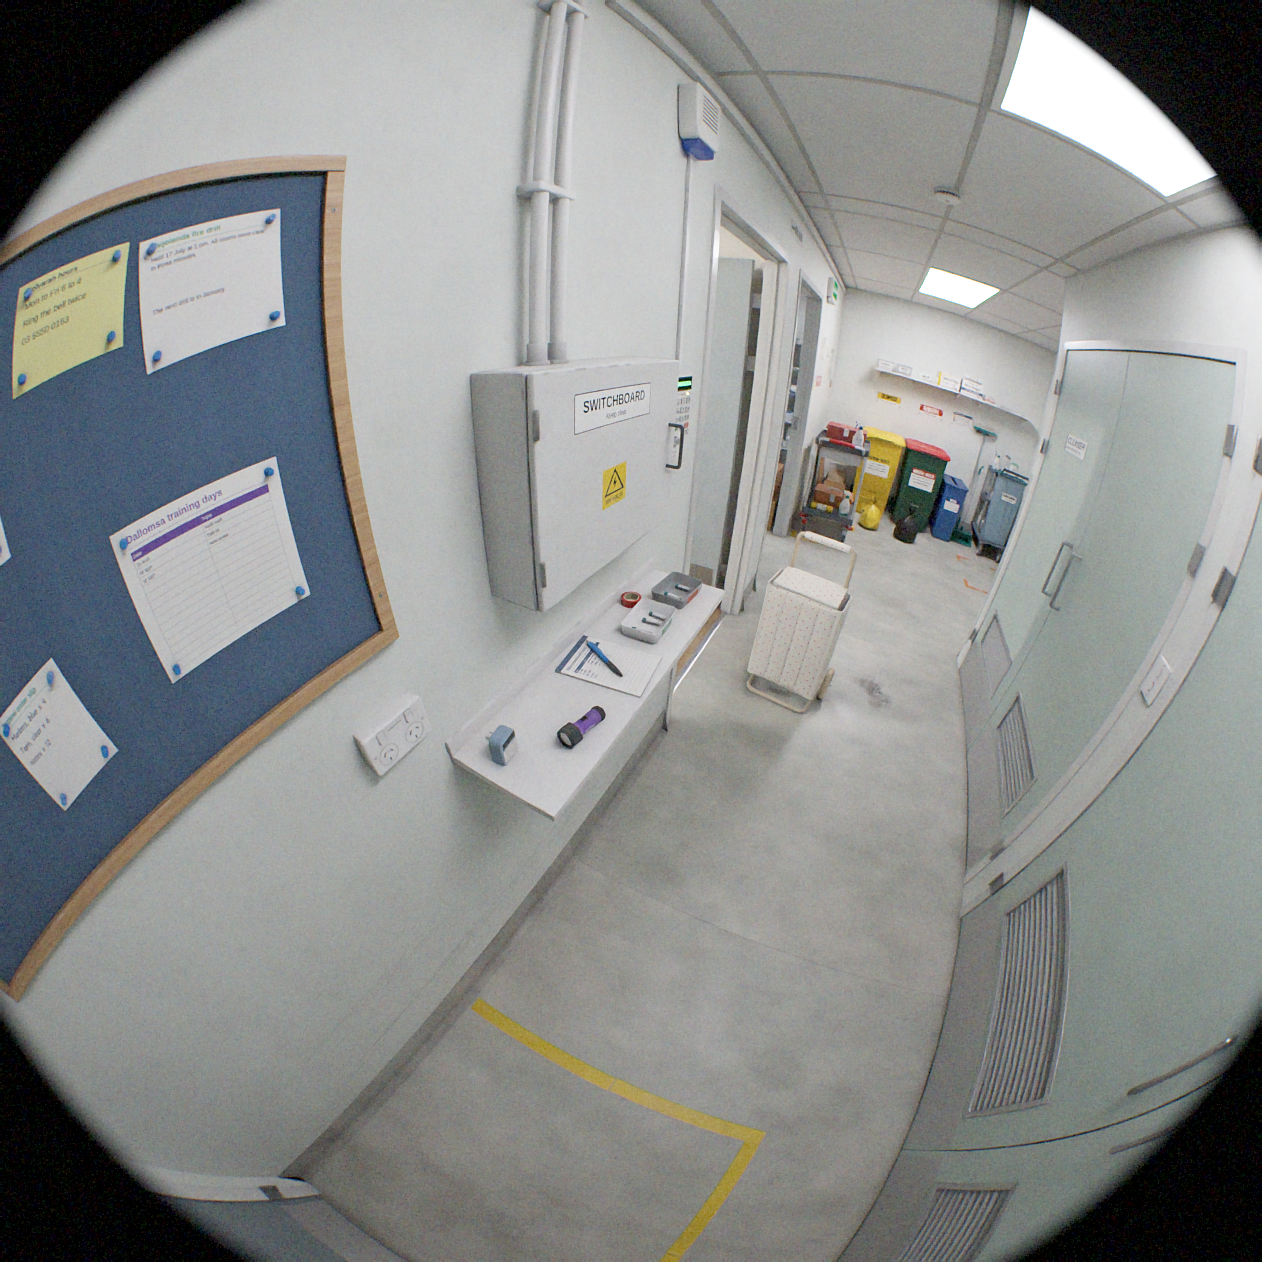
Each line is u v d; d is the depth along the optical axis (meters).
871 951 1.211
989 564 3.885
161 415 0.219
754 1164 0.640
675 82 0.523
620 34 0.330
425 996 0.882
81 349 0.112
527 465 0.583
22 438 0.088
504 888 1.130
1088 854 0.711
